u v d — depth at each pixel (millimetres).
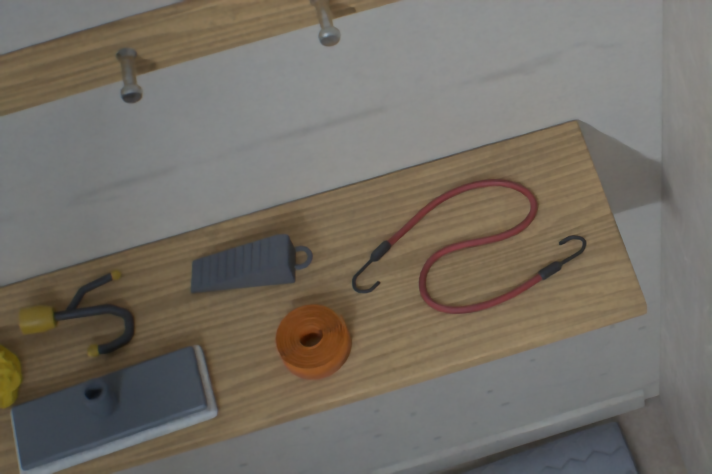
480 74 1520
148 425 1416
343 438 2163
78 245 1531
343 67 1434
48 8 1225
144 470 2040
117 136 1403
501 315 1505
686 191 1680
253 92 1419
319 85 1445
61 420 1420
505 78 1540
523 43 1499
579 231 1561
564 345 2138
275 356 1485
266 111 1451
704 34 1371
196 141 1453
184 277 1542
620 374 2296
